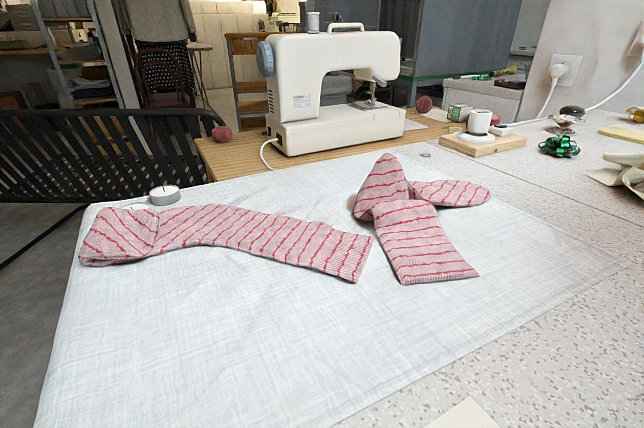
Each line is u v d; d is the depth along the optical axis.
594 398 0.215
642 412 0.207
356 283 0.311
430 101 1.251
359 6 3.184
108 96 2.900
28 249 1.827
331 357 0.243
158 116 1.183
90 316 0.277
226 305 0.289
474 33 2.002
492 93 1.221
